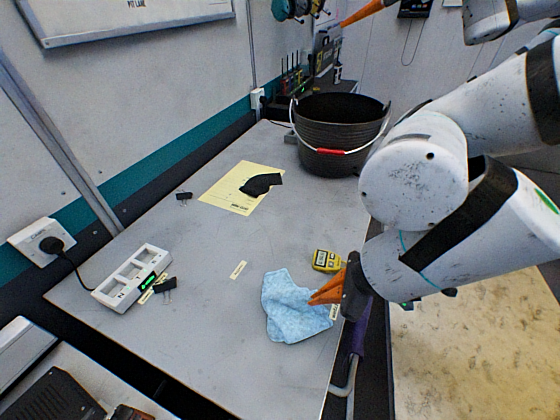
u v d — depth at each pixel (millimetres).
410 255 274
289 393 439
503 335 614
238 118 1180
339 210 795
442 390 534
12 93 463
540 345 595
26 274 561
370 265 329
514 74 242
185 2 739
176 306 567
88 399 531
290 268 635
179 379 459
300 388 444
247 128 1280
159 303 573
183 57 798
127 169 722
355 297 370
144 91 706
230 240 712
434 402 519
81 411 506
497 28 577
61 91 532
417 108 334
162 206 835
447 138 239
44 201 556
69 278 631
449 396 526
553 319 640
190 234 735
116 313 558
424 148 217
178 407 1145
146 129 744
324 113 1025
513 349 590
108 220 711
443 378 551
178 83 807
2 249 511
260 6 1105
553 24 674
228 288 597
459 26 2109
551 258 212
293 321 505
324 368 466
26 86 478
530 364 566
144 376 1044
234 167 1007
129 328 532
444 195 225
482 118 271
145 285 588
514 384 539
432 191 228
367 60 2536
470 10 598
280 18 1102
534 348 590
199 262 657
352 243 691
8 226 510
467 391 532
